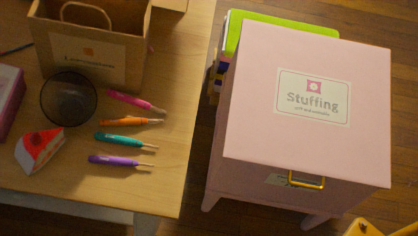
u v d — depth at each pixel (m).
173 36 1.320
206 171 2.019
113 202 1.123
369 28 2.437
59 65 1.151
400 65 2.378
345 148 1.450
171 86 1.261
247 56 1.523
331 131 1.465
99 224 1.871
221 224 1.942
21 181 1.110
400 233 1.654
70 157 1.148
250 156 1.394
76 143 1.164
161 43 1.306
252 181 1.553
